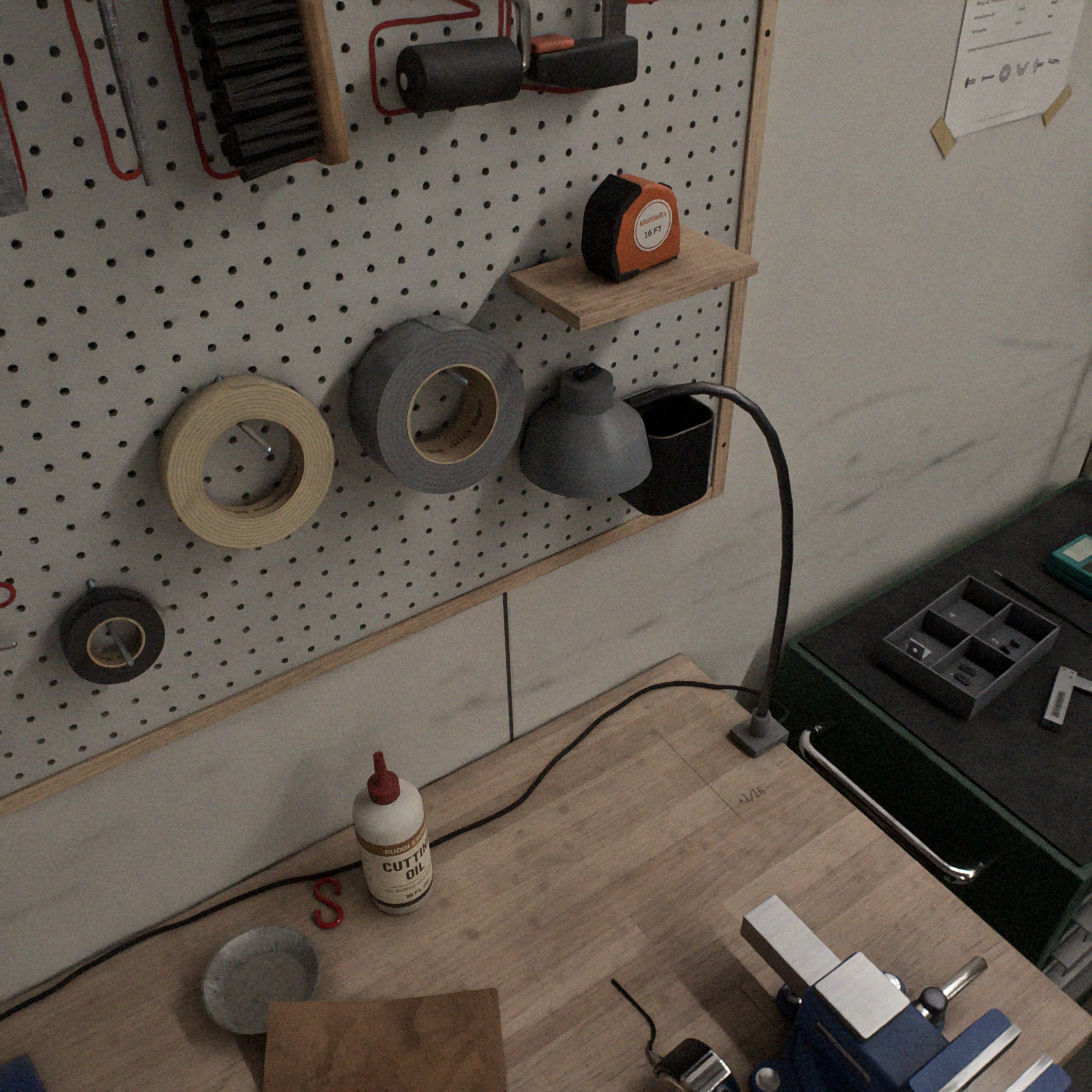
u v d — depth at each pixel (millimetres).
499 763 1180
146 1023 941
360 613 934
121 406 704
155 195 644
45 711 795
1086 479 1682
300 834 1085
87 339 667
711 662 1385
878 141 1042
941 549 1613
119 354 684
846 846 1087
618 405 902
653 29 791
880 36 967
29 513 705
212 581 823
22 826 870
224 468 776
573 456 880
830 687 1351
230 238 687
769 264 1044
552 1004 955
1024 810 1171
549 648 1164
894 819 1241
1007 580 1474
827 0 908
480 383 820
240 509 769
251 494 802
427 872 1018
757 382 1132
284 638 898
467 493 933
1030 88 1139
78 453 703
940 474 1484
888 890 1045
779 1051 918
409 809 956
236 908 1036
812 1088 861
